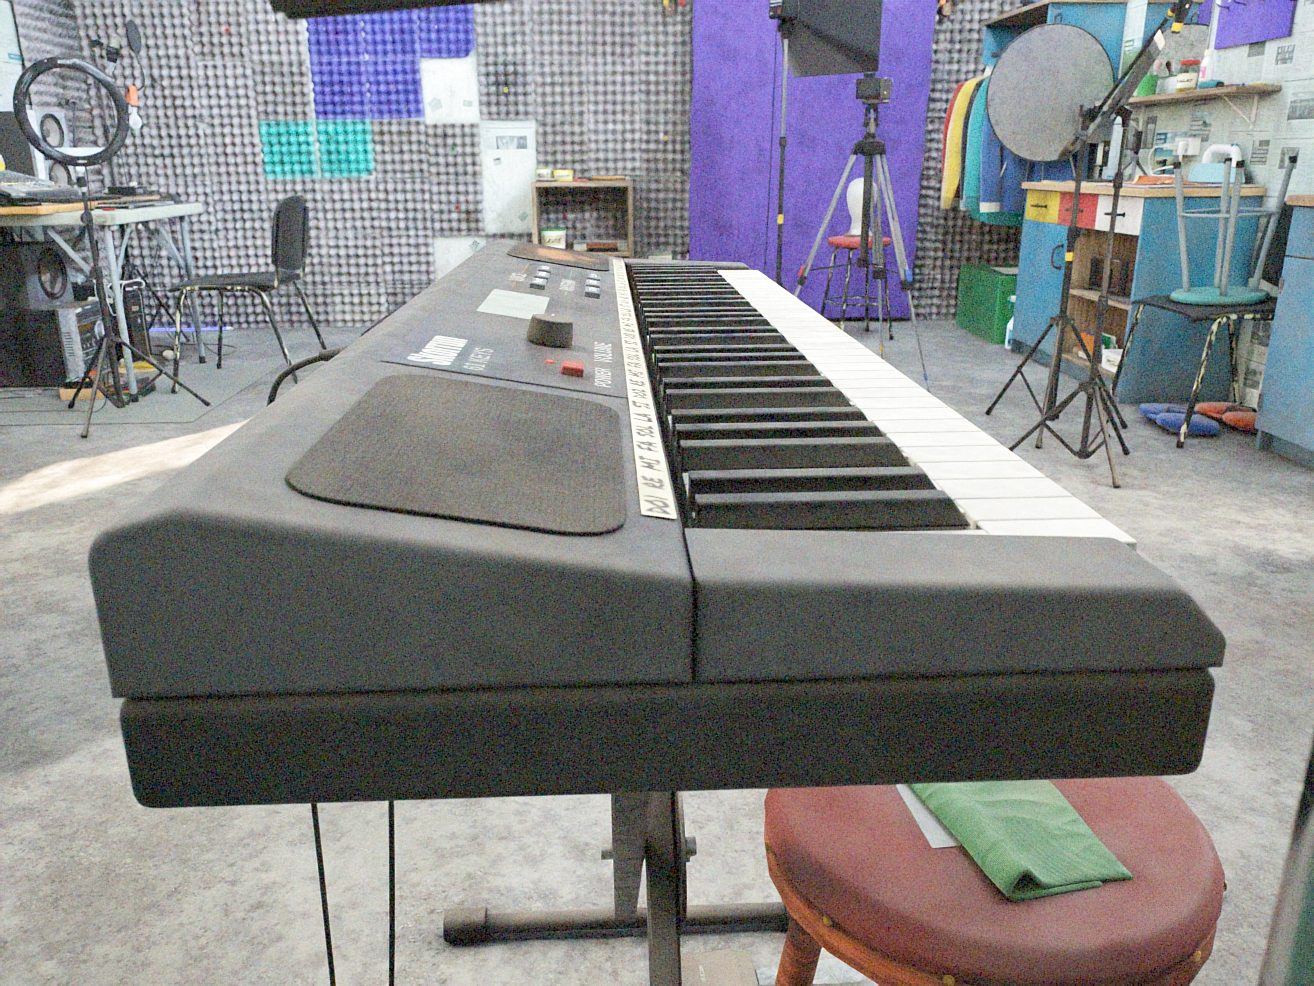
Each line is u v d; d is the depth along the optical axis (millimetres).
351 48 5483
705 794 1559
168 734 281
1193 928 638
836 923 668
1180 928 634
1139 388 3984
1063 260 4450
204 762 285
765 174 5696
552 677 282
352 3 227
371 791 290
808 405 496
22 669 1956
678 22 5529
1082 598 282
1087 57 4757
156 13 5393
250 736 283
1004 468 406
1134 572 293
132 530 264
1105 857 685
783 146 4759
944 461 417
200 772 286
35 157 4565
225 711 281
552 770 291
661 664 282
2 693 1868
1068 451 3358
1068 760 298
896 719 291
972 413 3862
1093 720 294
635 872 880
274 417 361
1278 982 148
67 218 3834
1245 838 1451
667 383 518
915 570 288
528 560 272
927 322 5991
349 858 1421
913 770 296
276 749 284
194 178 5673
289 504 278
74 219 3836
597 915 1268
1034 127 4842
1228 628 2096
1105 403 3170
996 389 4258
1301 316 3114
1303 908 142
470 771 289
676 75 5622
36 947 1263
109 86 3585
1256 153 3816
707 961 1163
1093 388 3084
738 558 291
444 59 5558
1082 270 4444
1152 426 3662
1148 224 3791
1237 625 2109
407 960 1239
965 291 5728
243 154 5651
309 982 1207
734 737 290
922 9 5473
